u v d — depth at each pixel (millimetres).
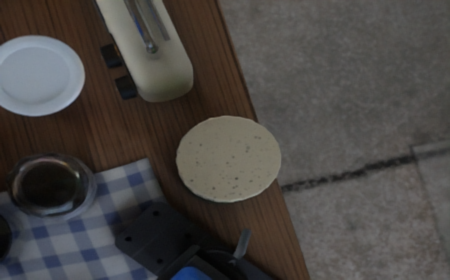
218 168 868
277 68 1824
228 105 1110
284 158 1809
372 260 1797
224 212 1100
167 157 1103
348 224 1802
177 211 1098
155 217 1085
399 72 1830
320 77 1825
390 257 1799
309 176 1808
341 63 1828
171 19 1118
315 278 1791
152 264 1080
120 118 1106
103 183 1097
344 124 1818
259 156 870
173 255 1082
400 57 1832
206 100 1110
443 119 1824
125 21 1000
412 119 1823
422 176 1814
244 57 1824
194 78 1112
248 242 1097
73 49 1111
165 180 1101
